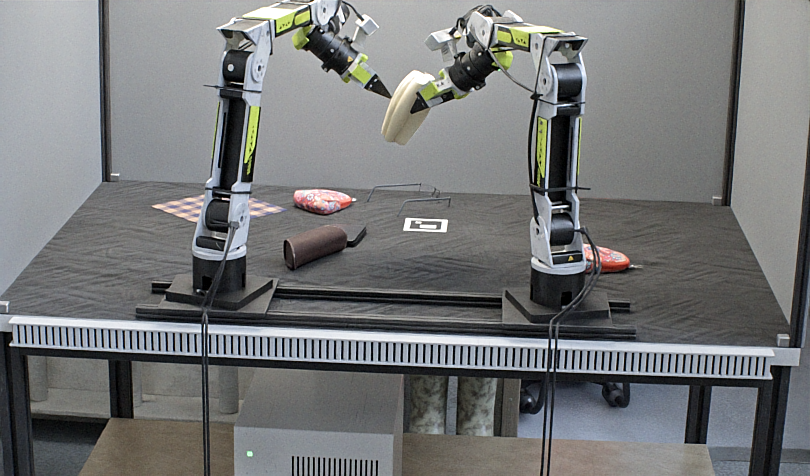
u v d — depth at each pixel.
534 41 2.713
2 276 2.877
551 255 2.742
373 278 3.017
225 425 3.737
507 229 3.339
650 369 2.700
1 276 2.871
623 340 2.727
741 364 2.690
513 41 2.789
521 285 2.996
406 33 3.507
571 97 2.730
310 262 3.100
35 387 4.165
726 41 3.464
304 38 2.985
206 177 3.633
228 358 2.787
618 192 3.580
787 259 2.858
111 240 3.207
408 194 3.580
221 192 2.805
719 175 3.553
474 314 2.838
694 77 3.492
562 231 2.757
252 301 2.798
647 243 3.267
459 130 3.563
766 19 3.149
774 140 3.030
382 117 3.566
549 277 2.744
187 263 3.078
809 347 4.966
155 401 4.205
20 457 2.872
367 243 3.225
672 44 3.474
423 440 3.683
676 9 3.451
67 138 3.304
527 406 4.399
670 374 2.699
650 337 2.743
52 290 2.908
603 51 3.489
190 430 3.704
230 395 4.124
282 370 3.335
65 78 3.263
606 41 3.482
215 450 3.602
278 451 3.064
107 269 3.032
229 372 4.105
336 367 2.779
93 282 2.957
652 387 4.635
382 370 2.775
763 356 2.679
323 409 3.145
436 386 3.984
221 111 2.800
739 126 3.460
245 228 2.819
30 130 3.022
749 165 3.312
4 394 2.837
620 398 4.457
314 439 3.051
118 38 3.551
